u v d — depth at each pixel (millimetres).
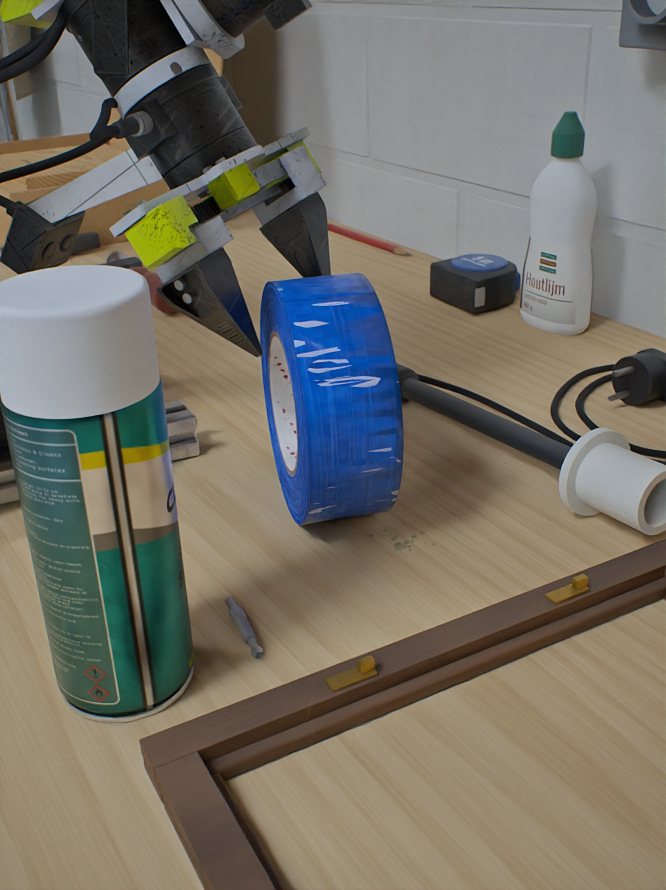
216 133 500
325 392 475
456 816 363
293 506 551
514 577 502
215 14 480
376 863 345
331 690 404
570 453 534
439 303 905
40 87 2100
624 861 343
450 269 883
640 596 472
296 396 492
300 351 476
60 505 363
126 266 967
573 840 352
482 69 922
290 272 1009
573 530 542
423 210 1059
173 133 493
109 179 542
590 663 440
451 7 938
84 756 396
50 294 347
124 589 383
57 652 405
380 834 357
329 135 1178
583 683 428
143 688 407
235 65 1336
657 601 481
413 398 677
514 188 928
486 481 595
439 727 406
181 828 346
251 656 450
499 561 516
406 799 371
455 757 390
